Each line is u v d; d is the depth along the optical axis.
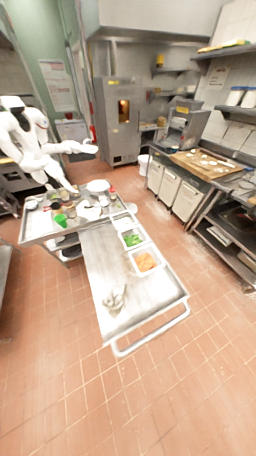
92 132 3.105
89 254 0.804
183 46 2.613
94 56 2.260
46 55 3.042
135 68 2.579
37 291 1.442
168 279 0.697
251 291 1.311
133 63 2.516
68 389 0.979
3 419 0.895
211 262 1.642
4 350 1.127
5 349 1.131
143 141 3.325
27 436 0.852
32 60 3.016
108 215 1.007
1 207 2.132
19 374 1.033
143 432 0.855
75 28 2.202
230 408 0.913
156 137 3.152
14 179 2.134
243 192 1.127
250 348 1.114
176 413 0.902
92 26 1.728
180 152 1.809
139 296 0.644
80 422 0.884
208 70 1.583
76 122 3.731
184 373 1.025
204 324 1.227
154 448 0.817
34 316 1.288
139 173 3.211
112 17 1.550
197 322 1.238
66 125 3.695
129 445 0.825
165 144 1.860
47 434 0.855
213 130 1.751
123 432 0.856
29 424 0.881
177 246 1.806
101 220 1.008
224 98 1.528
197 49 2.746
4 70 1.818
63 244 1.239
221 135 1.682
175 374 1.021
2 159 1.878
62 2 2.377
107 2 1.465
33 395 0.963
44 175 1.222
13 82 1.922
